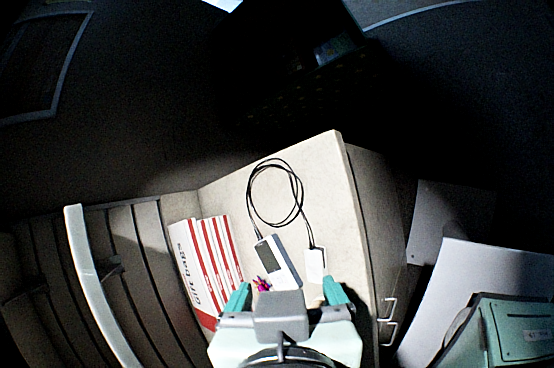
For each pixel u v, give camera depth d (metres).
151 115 0.498
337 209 0.315
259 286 0.435
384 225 0.560
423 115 0.848
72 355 0.151
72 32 0.214
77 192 0.304
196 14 0.667
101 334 0.248
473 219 0.732
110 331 0.164
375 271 0.422
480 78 0.588
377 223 0.495
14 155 0.133
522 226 0.531
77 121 0.305
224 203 0.494
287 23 0.786
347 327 0.105
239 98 0.783
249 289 0.209
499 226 0.636
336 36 0.736
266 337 0.097
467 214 0.754
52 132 0.241
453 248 0.269
